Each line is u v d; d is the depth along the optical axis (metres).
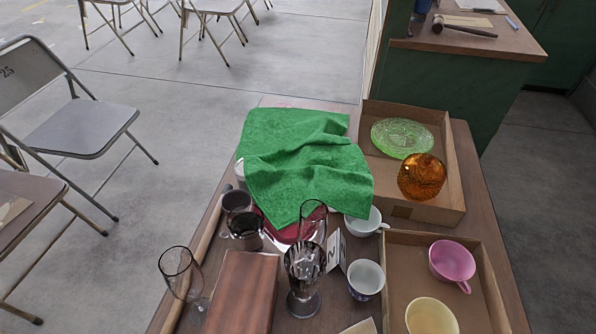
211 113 2.359
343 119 1.122
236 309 0.580
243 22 3.579
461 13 1.484
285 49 3.141
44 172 1.892
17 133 2.129
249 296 0.597
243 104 2.454
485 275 0.694
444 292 0.693
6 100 1.325
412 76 1.369
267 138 1.035
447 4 1.566
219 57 2.977
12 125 2.186
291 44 3.224
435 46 1.244
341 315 0.656
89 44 3.074
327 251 0.754
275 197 0.777
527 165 2.078
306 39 3.320
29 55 1.430
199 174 1.923
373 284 0.677
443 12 1.486
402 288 0.696
